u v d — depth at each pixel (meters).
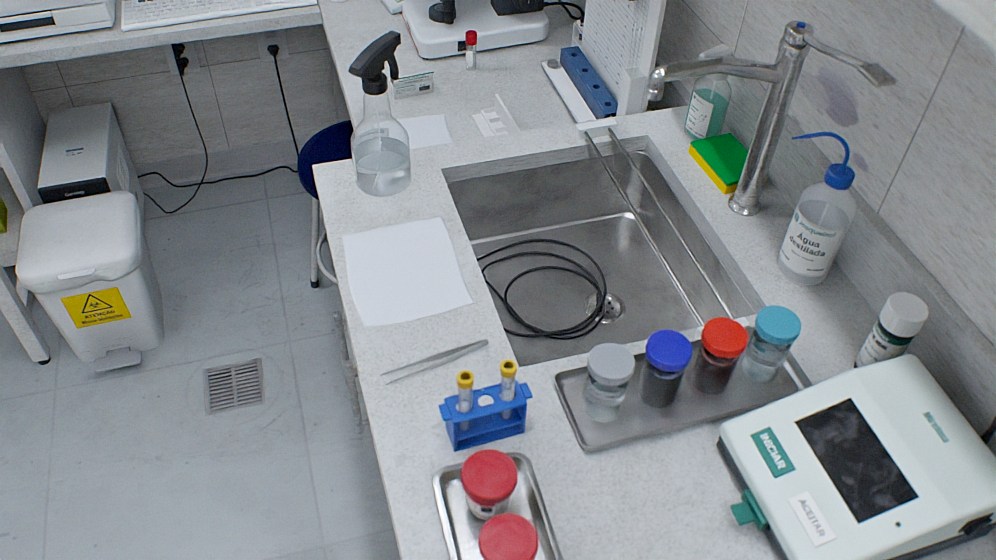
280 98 2.511
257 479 1.884
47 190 2.026
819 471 0.827
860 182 1.087
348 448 1.949
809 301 1.090
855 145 1.082
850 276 1.116
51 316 1.950
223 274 2.329
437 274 1.106
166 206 2.522
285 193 2.578
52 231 1.906
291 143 2.633
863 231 1.071
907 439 0.825
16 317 1.948
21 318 1.955
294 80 2.482
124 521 1.799
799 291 1.102
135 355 2.075
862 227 1.071
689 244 1.269
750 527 0.862
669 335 0.919
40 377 2.062
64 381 2.056
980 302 0.921
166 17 1.803
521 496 0.881
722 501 0.883
